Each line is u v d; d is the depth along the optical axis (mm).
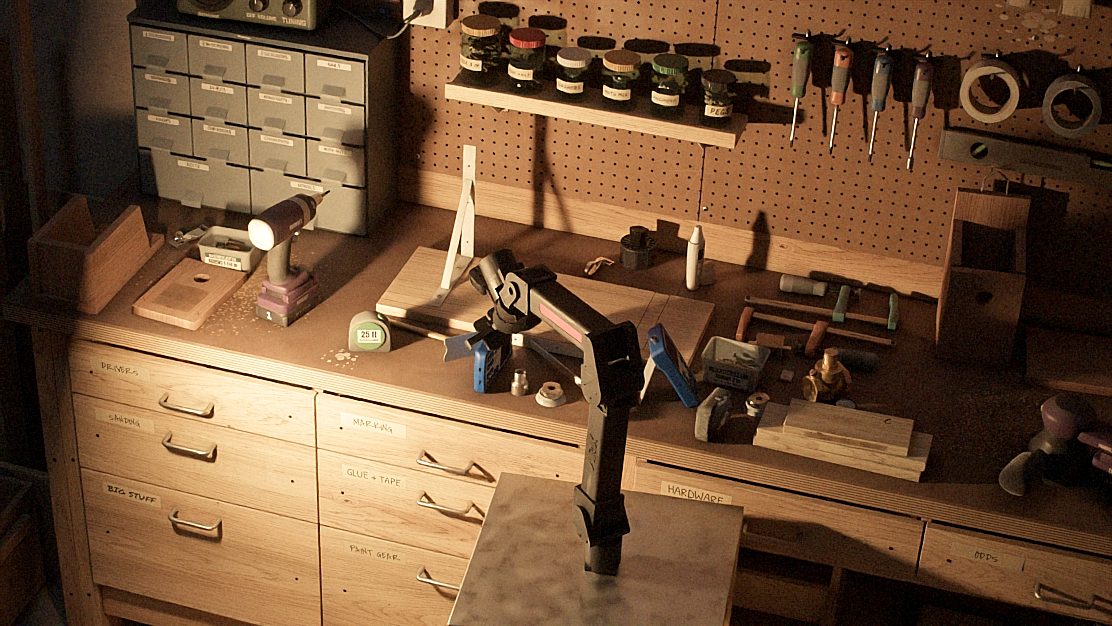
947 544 3493
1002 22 3625
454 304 3848
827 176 3892
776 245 4008
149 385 3855
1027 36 3624
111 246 3801
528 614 3256
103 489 4036
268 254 3741
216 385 3803
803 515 3552
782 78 3814
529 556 3382
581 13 3870
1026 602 3506
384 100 4007
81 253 3741
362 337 3707
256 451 3858
